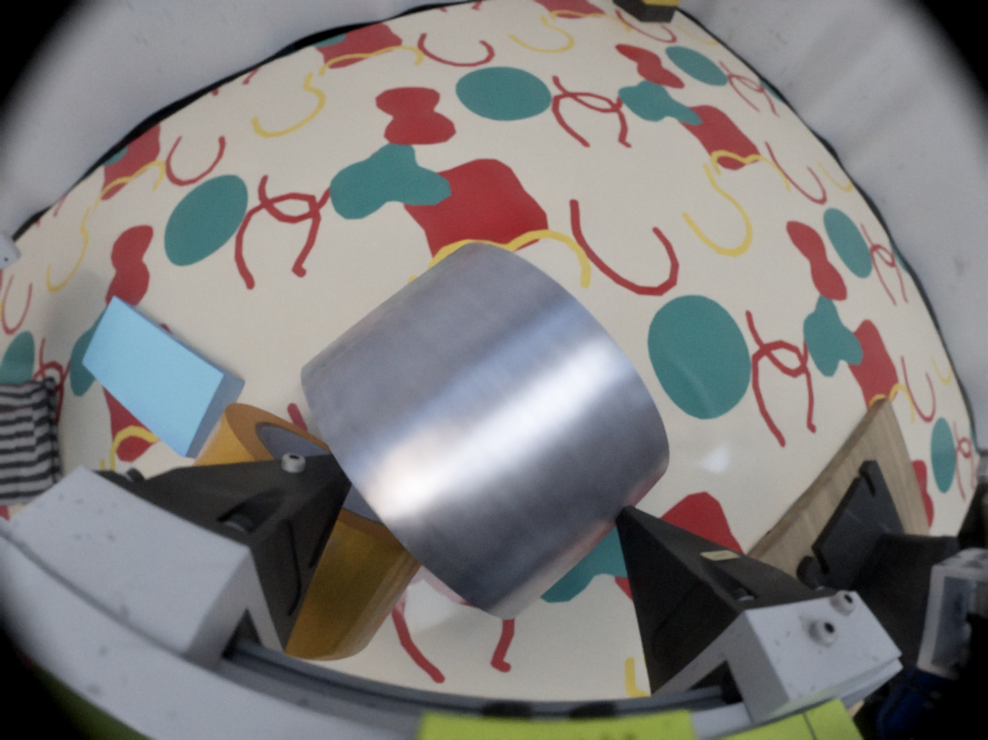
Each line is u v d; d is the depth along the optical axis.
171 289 0.230
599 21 0.363
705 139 0.312
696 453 0.231
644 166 0.291
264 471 0.077
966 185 0.198
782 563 0.198
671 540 0.089
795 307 0.270
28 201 0.218
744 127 0.329
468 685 0.184
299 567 0.067
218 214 0.249
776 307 0.267
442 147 0.278
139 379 0.187
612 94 0.315
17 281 0.216
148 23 0.186
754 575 0.070
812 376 0.255
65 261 0.227
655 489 0.223
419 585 0.199
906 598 0.134
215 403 0.195
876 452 0.225
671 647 0.068
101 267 0.229
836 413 0.249
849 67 0.253
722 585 0.069
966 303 0.252
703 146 0.308
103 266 0.230
